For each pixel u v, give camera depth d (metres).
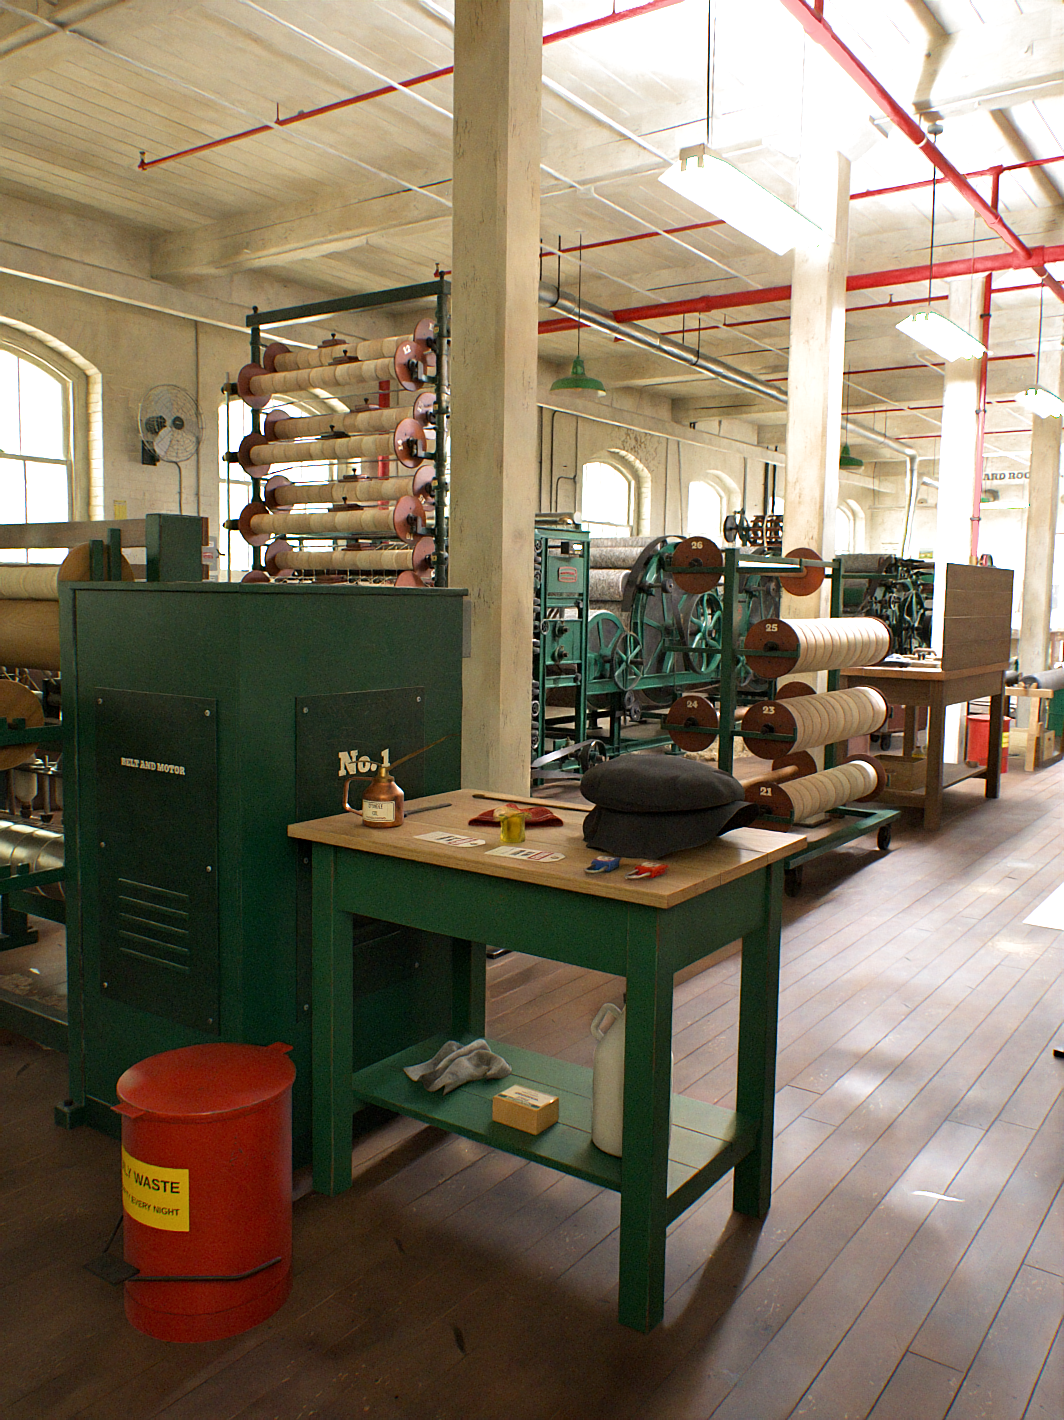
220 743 2.391
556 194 7.341
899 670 6.500
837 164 6.205
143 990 2.591
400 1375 1.906
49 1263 2.204
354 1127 2.716
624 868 2.075
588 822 2.338
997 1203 2.483
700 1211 2.430
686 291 9.948
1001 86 5.693
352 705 2.607
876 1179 2.578
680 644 9.407
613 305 10.369
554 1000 3.677
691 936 2.081
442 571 6.251
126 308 9.354
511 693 4.094
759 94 6.375
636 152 6.834
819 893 5.070
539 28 3.965
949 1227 2.386
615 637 8.784
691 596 9.766
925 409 17.176
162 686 2.488
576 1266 2.225
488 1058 2.582
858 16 5.631
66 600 2.669
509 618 4.054
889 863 5.671
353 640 2.603
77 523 3.245
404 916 2.299
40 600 2.967
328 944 2.411
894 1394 1.881
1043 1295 2.157
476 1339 2.002
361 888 2.362
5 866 2.635
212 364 10.087
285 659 2.440
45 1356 1.938
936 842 6.183
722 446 16.727
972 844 6.148
